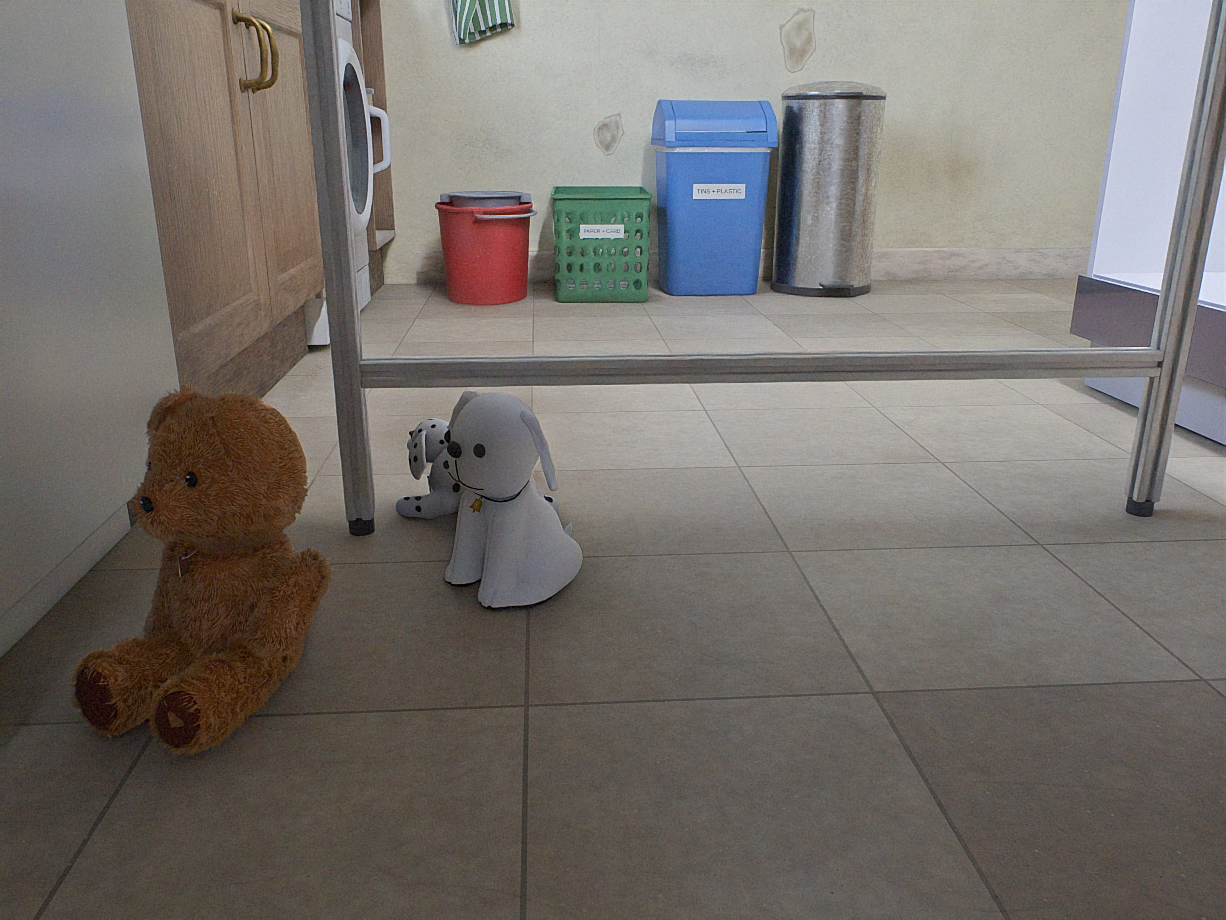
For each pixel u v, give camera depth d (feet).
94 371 3.072
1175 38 5.533
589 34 9.622
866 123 9.032
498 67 9.658
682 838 2.261
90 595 3.426
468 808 2.359
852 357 3.830
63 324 2.879
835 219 9.250
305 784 2.444
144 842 2.245
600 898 2.085
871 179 9.269
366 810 2.352
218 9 4.659
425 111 9.738
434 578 3.560
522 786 2.438
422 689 2.858
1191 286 3.837
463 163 9.920
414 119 9.755
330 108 3.417
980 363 3.876
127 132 3.357
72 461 2.917
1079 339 7.615
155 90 3.816
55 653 3.048
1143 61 5.553
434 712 2.746
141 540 3.881
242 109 4.919
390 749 2.582
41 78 2.780
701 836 2.268
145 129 3.694
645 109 9.879
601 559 3.720
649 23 9.629
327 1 3.311
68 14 2.949
